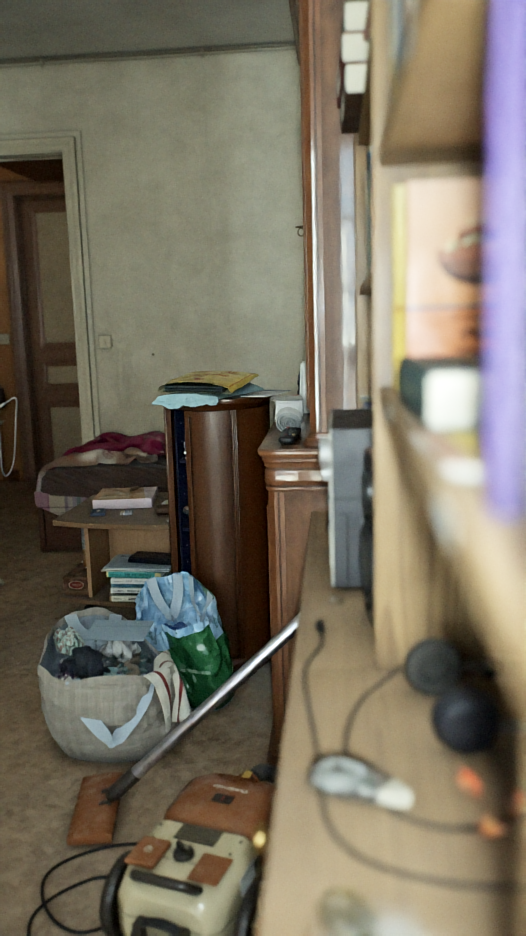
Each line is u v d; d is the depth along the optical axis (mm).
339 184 1960
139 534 3612
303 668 1014
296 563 2105
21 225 6212
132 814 2066
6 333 6308
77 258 5074
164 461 4674
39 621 3428
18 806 2115
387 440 954
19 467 6495
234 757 2320
